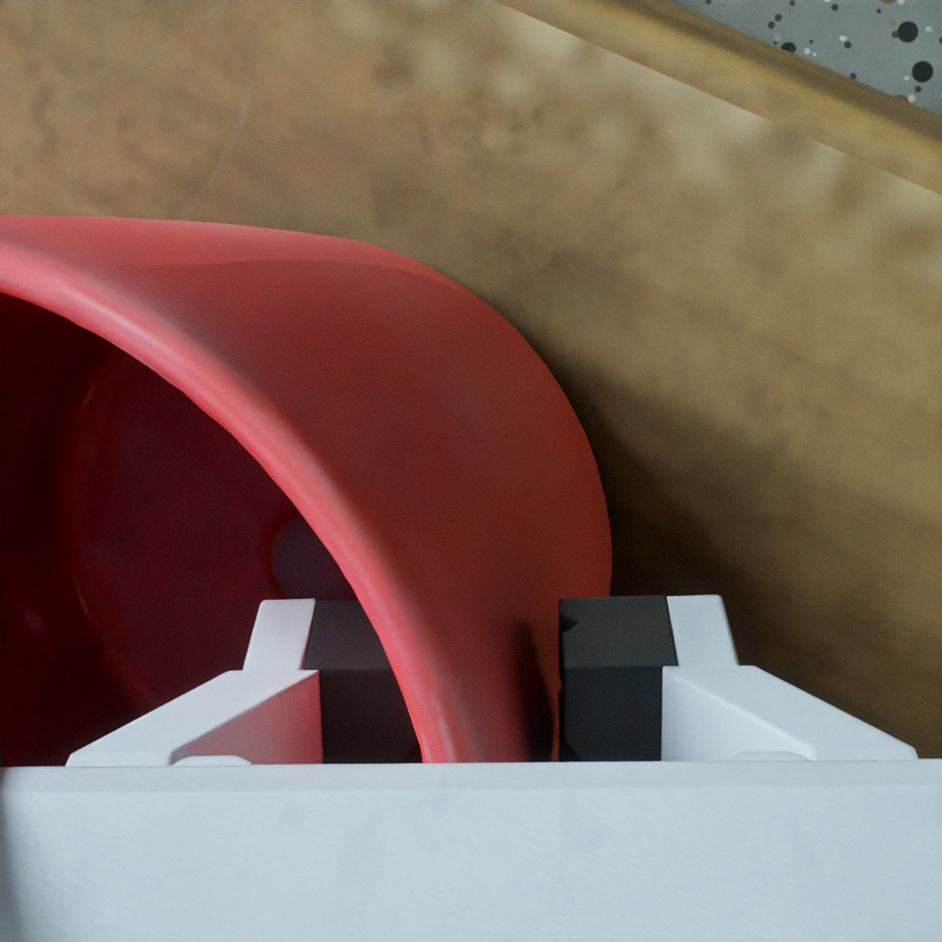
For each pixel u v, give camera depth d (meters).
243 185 0.259
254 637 0.174
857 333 0.237
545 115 0.243
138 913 0.118
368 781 0.132
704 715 0.163
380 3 0.247
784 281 0.238
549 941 0.115
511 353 0.233
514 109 0.244
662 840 0.124
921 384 0.236
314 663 0.169
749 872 0.121
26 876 0.122
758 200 0.237
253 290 0.182
